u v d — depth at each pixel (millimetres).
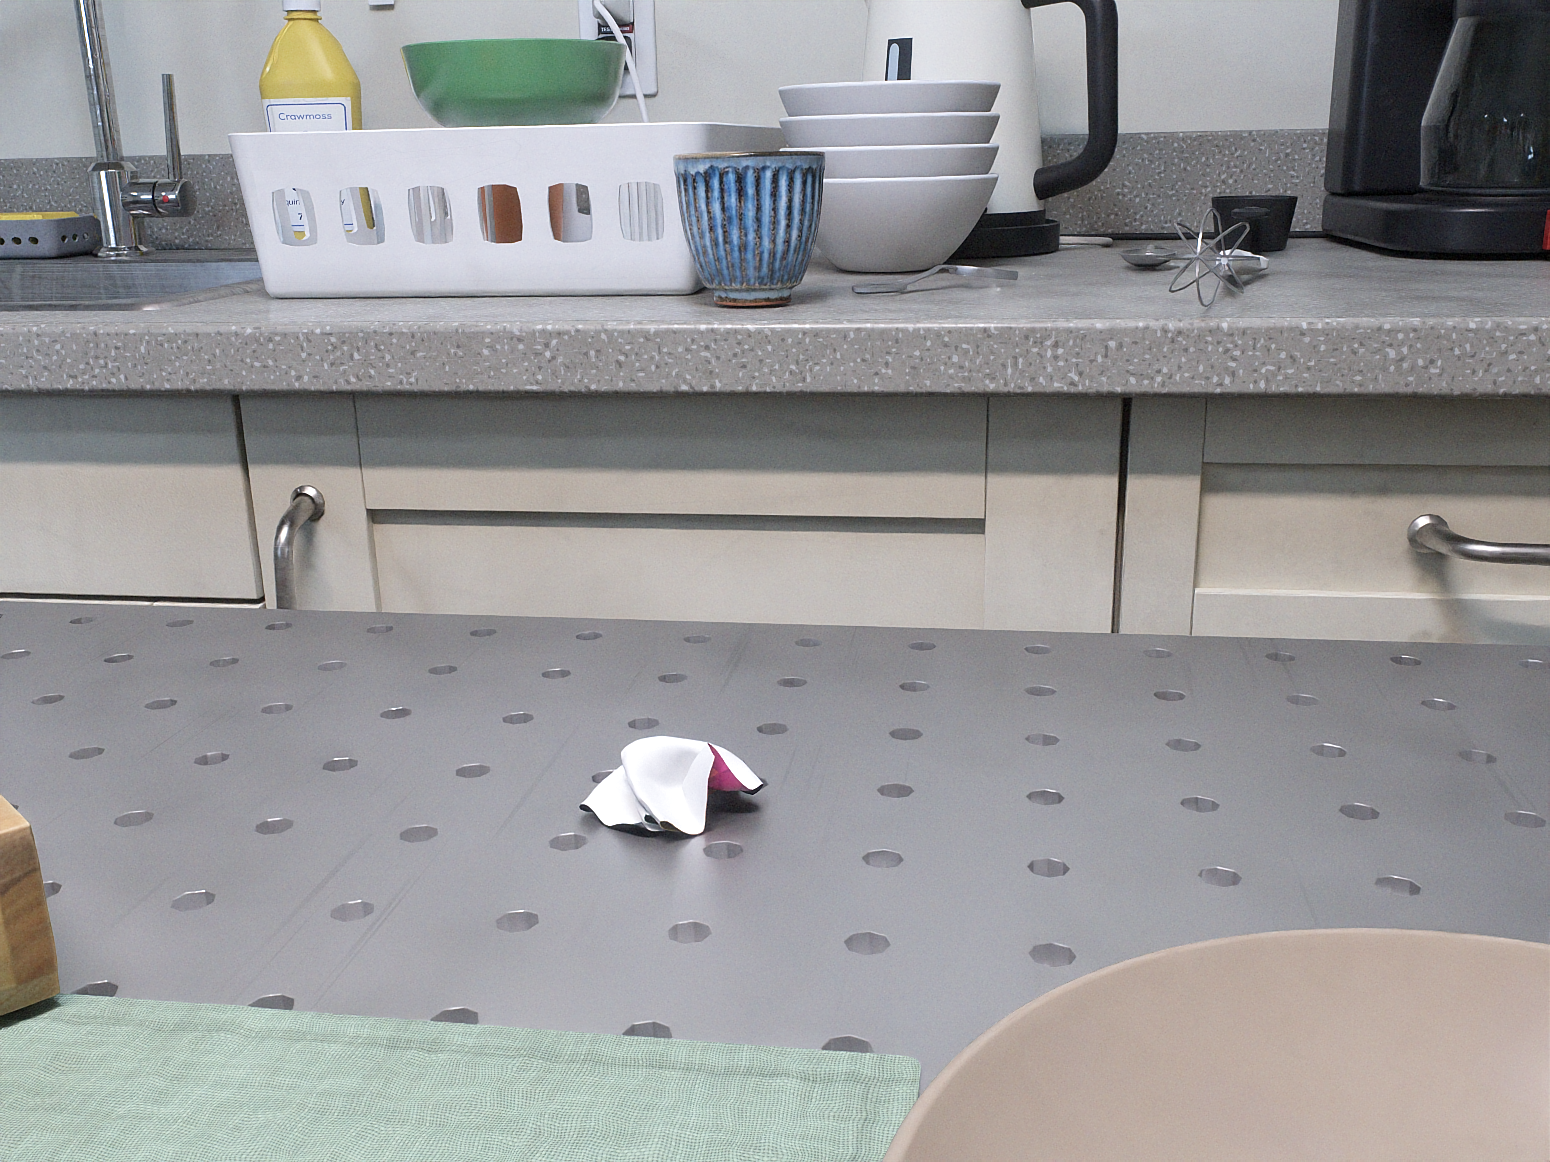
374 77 1367
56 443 866
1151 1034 310
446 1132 331
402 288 904
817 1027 369
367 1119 336
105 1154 326
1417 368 705
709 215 780
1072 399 769
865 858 458
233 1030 371
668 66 1325
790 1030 368
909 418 785
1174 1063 308
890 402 784
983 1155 274
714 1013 376
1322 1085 310
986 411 778
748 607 839
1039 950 405
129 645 671
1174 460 770
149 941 416
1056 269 1008
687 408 802
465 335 771
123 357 804
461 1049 361
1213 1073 309
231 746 553
